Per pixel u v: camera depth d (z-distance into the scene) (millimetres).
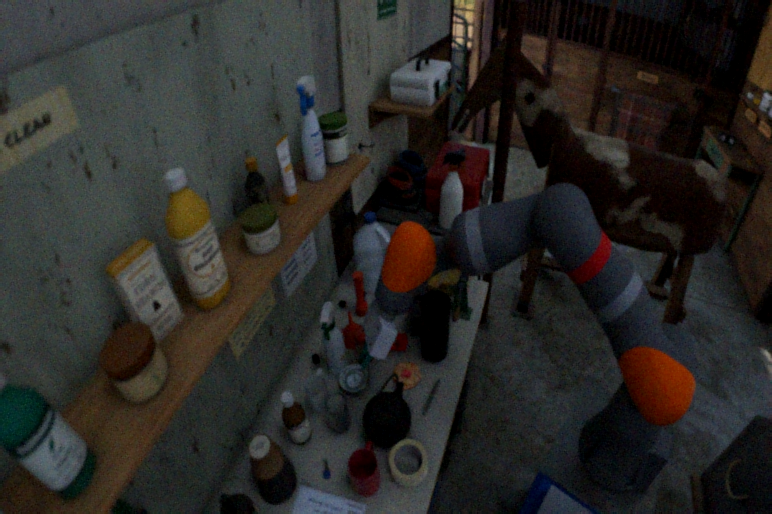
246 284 703
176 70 589
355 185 1493
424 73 1447
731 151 3233
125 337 485
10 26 310
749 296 2984
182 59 596
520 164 4403
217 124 730
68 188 433
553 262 2817
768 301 2697
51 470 336
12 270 364
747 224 3181
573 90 4151
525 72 2116
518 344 2541
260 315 1020
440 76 1492
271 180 967
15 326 374
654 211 2180
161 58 550
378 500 938
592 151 2195
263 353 1060
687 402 745
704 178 2053
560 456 1061
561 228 728
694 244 2196
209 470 856
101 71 446
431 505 1655
